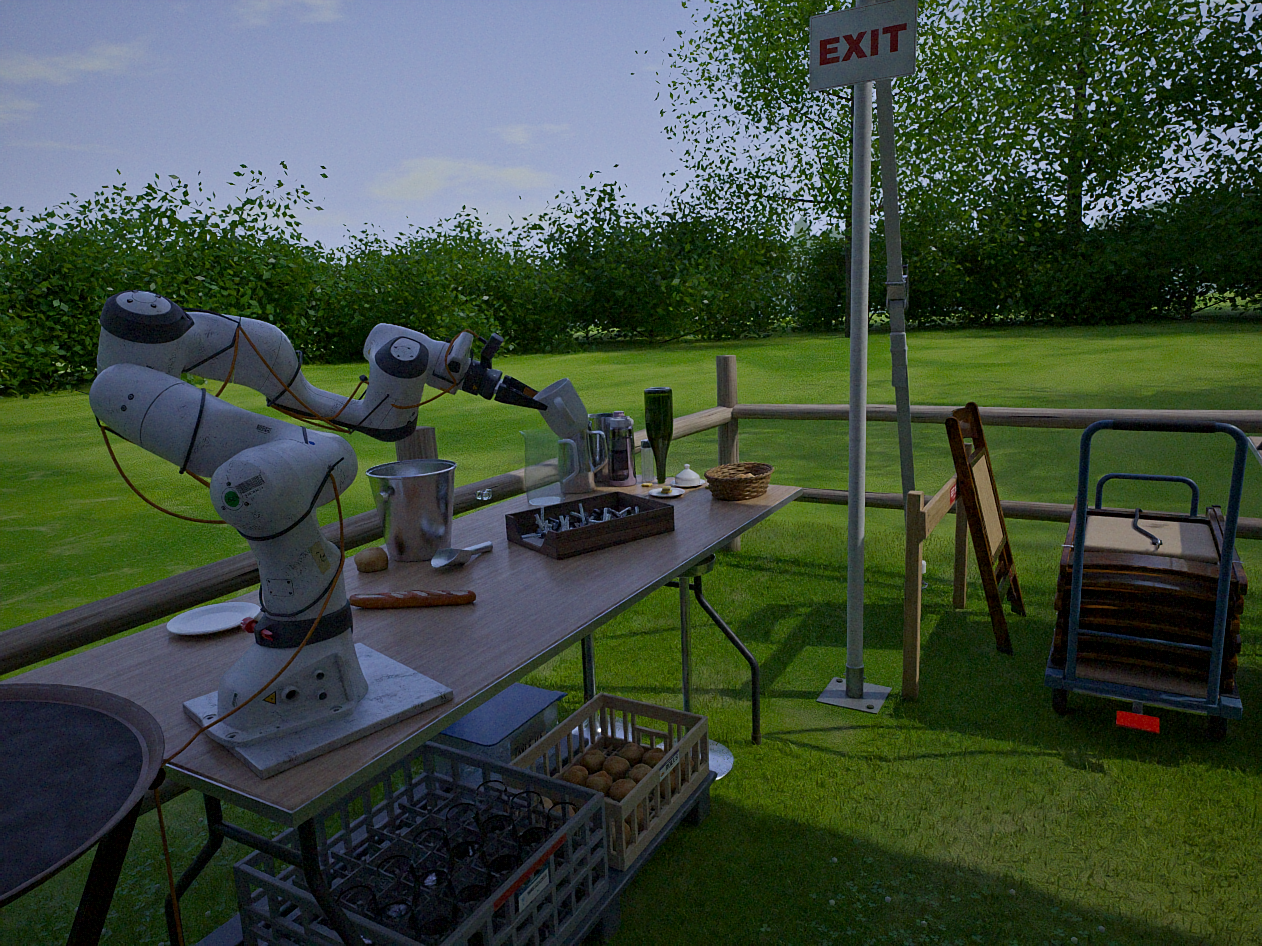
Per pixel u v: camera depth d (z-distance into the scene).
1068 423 3.591
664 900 1.910
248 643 1.527
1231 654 2.385
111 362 1.238
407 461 2.088
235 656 1.471
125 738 1.109
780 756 2.499
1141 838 2.046
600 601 1.656
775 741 2.583
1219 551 2.562
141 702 1.313
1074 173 26.433
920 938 1.760
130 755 1.065
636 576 1.795
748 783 2.361
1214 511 2.986
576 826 1.680
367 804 1.858
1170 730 2.556
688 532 2.111
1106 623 2.496
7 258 17.027
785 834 2.141
